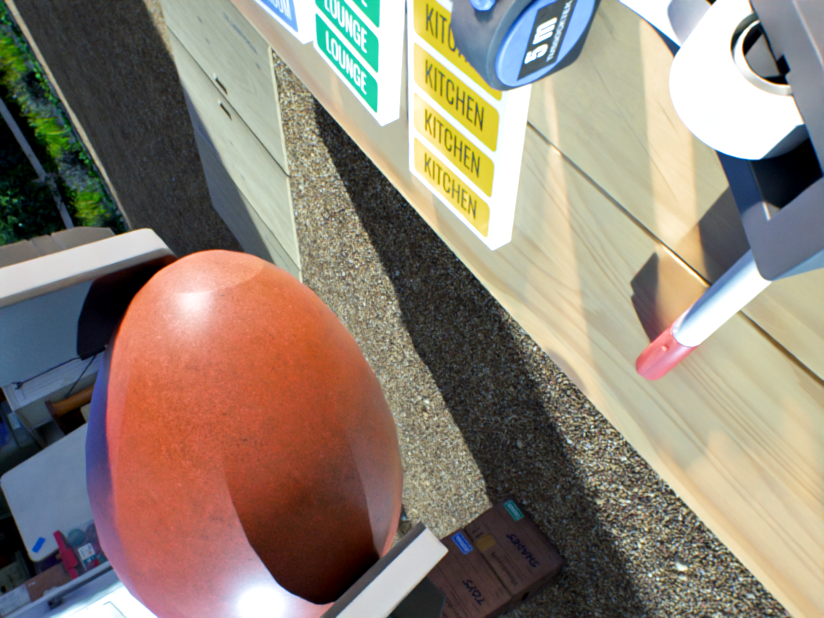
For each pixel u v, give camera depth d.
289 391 0.125
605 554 2.463
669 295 0.439
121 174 8.381
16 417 5.617
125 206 9.459
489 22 0.358
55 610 4.194
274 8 0.694
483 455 2.976
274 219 3.919
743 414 0.433
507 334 2.339
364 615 0.115
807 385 0.385
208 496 0.123
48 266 0.127
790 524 0.444
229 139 3.958
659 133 0.391
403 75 0.583
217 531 0.125
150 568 0.131
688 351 0.429
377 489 0.137
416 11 0.499
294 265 4.012
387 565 0.122
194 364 0.123
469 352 2.641
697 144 0.374
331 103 0.721
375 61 0.576
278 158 3.409
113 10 4.966
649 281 0.448
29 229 12.849
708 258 0.401
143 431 0.125
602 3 0.386
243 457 0.123
